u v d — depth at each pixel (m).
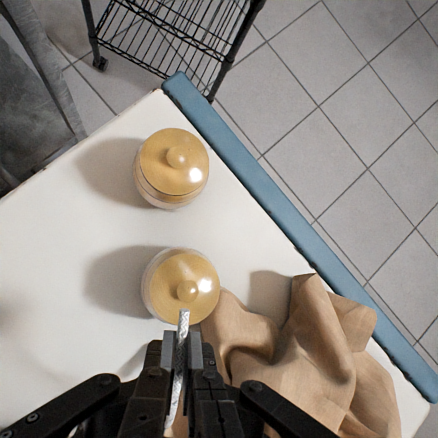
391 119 1.312
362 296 0.371
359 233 1.230
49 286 0.296
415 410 0.373
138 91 1.080
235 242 0.341
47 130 0.838
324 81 1.253
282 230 0.360
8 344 0.285
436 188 1.334
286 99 1.207
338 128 1.249
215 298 0.258
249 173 0.352
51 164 0.307
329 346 0.275
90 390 0.120
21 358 0.286
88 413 0.112
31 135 0.828
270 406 0.122
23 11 0.435
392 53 1.341
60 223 0.303
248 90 1.174
